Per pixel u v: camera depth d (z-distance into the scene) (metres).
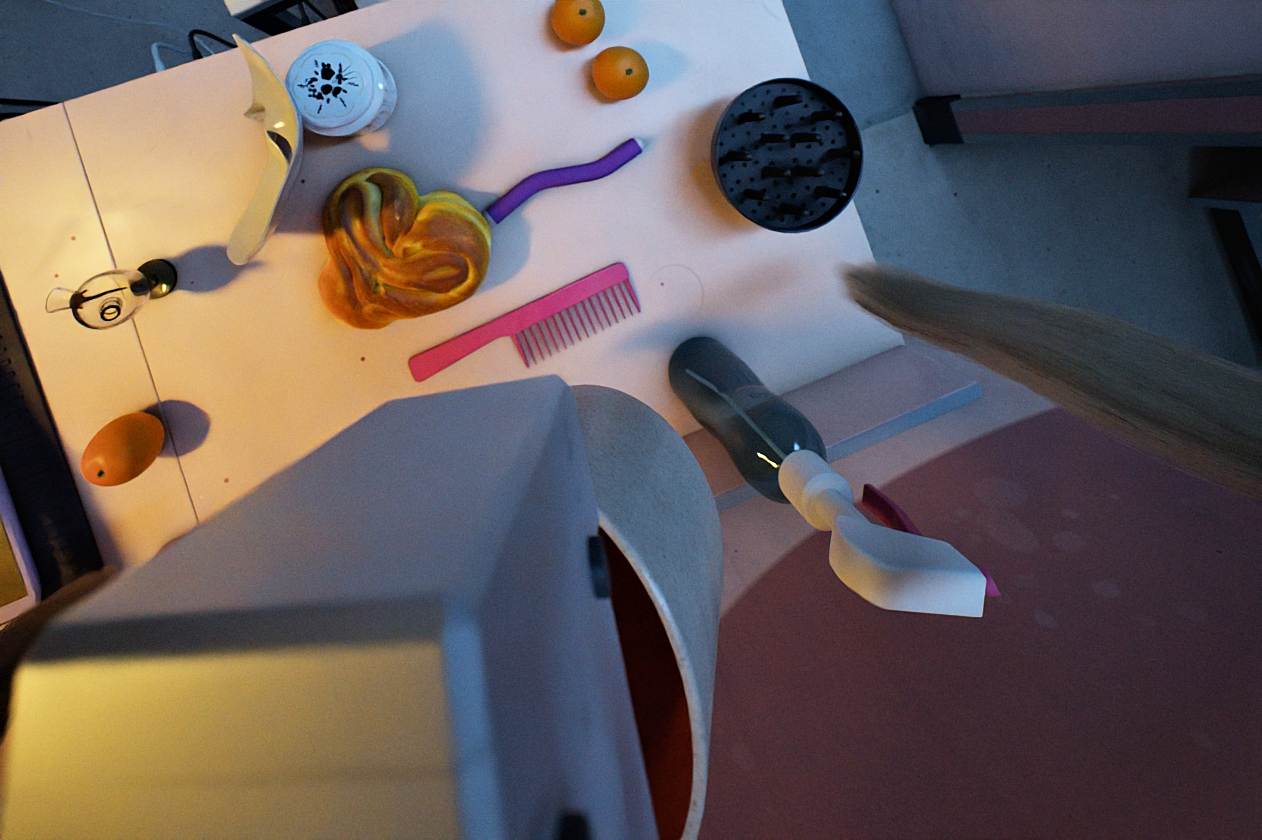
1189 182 1.443
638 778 0.056
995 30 1.157
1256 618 0.221
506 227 0.427
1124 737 0.201
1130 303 1.409
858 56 1.380
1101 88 0.990
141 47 1.232
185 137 0.410
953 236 1.377
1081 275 1.401
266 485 0.051
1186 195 1.440
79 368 0.395
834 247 0.450
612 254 0.434
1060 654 0.231
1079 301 1.397
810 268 0.447
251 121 0.415
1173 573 0.245
